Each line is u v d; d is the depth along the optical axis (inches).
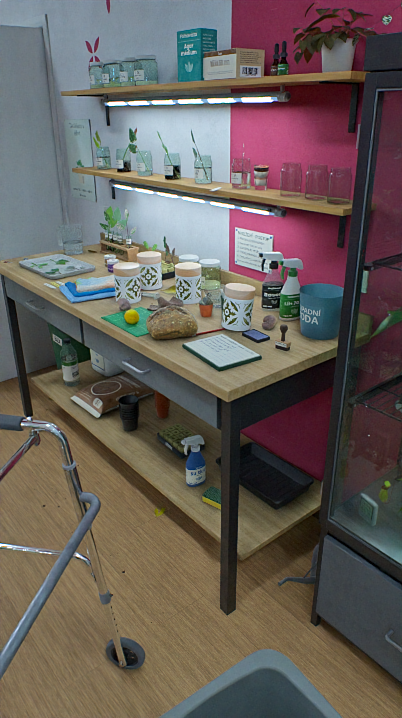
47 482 99.76
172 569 80.58
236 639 69.74
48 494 96.62
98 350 81.43
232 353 64.33
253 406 62.38
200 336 70.70
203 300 76.40
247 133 79.04
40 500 95.14
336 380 55.75
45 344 141.45
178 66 78.12
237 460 63.13
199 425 100.93
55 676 65.27
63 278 95.74
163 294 86.87
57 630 71.15
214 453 92.68
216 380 59.21
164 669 66.03
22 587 77.67
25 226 127.93
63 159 125.77
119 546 84.94
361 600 61.87
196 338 70.09
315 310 67.39
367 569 59.72
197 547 84.61
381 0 58.42
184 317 69.08
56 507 93.43
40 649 68.61
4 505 93.98
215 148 85.16
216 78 72.10
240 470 88.05
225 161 84.22
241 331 72.15
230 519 66.11
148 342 69.04
